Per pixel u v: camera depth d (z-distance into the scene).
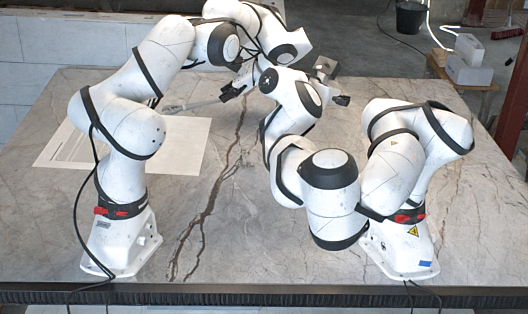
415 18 5.405
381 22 5.808
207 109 2.150
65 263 1.409
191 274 1.396
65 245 1.465
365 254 1.487
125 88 1.338
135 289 1.349
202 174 1.773
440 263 1.470
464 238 1.562
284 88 1.461
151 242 1.474
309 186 1.131
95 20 2.374
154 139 1.265
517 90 2.517
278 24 1.804
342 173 1.091
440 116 1.308
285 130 1.491
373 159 1.202
